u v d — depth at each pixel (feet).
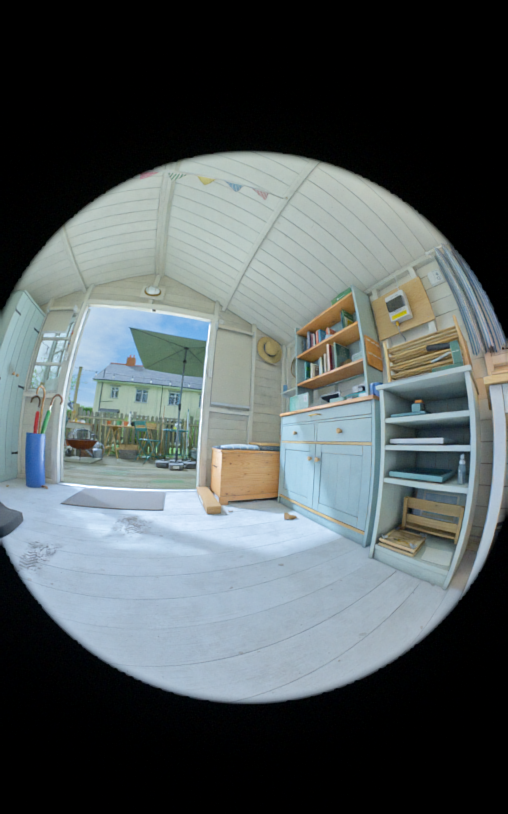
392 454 2.520
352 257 3.376
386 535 2.231
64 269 3.442
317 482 3.971
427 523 2.127
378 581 1.742
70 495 3.792
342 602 1.522
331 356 4.633
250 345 7.138
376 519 2.371
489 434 1.715
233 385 6.760
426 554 1.685
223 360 6.671
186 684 0.594
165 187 2.448
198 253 4.813
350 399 3.245
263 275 5.006
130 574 1.790
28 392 3.950
